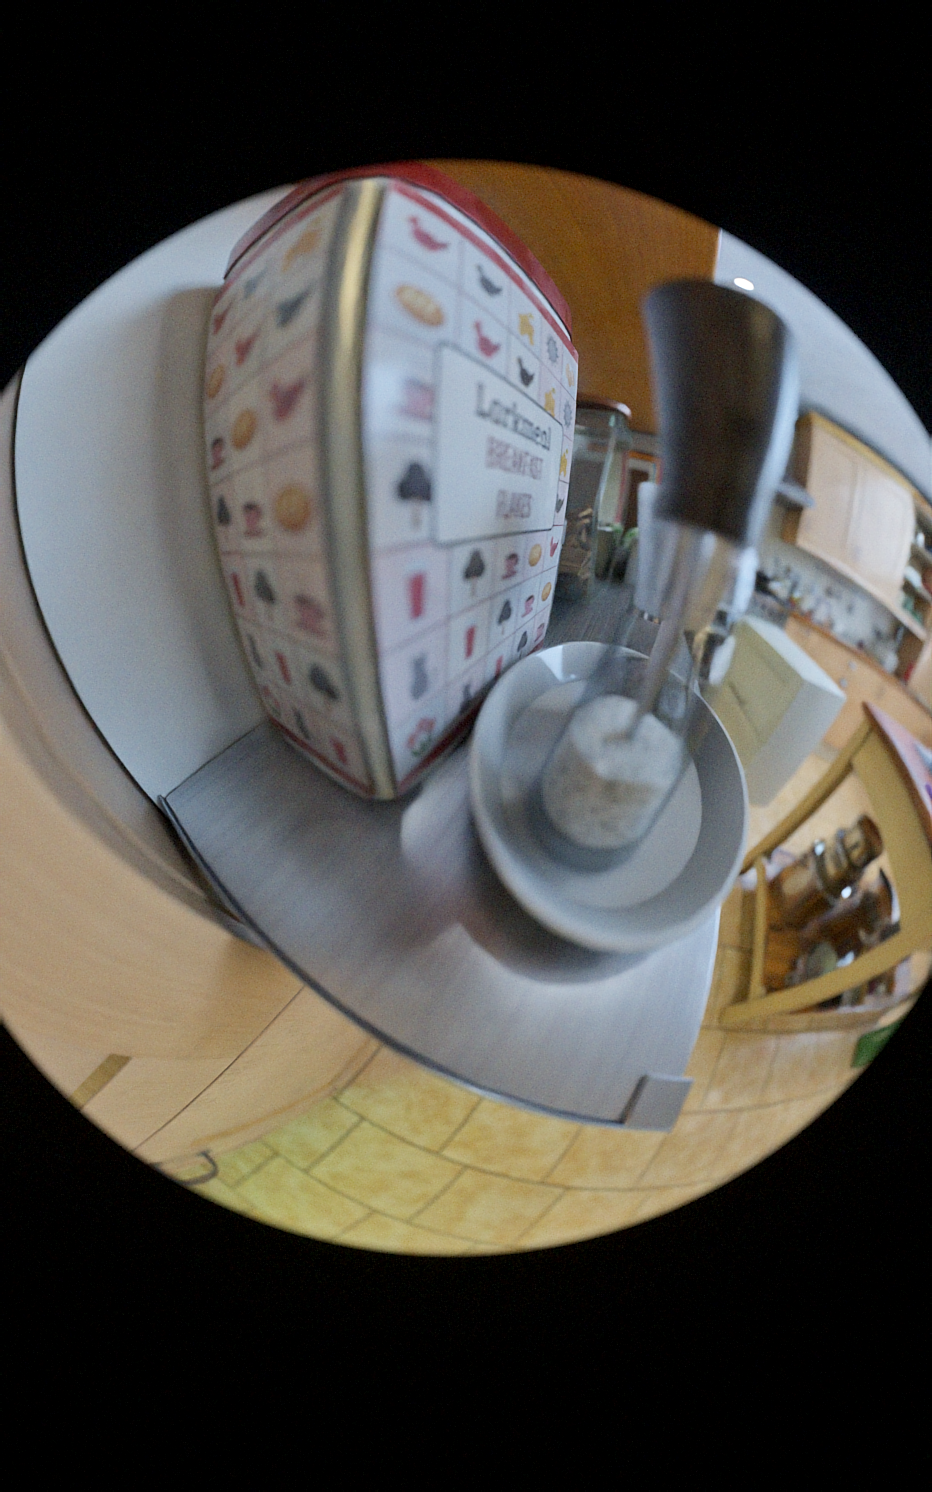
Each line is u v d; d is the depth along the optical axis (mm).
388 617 82
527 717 171
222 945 76
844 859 385
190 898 72
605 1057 50
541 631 219
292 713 128
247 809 121
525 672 177
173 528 88
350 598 77
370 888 100
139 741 103
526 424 96
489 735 137
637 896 91
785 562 1377
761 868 749
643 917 76
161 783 118
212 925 72
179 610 106
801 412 584
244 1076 87
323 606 75
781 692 922
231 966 80
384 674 90
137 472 61
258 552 81
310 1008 150
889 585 627
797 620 1196
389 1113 364
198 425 71
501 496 104
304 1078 200
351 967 77
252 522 75
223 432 61
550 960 80
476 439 78
